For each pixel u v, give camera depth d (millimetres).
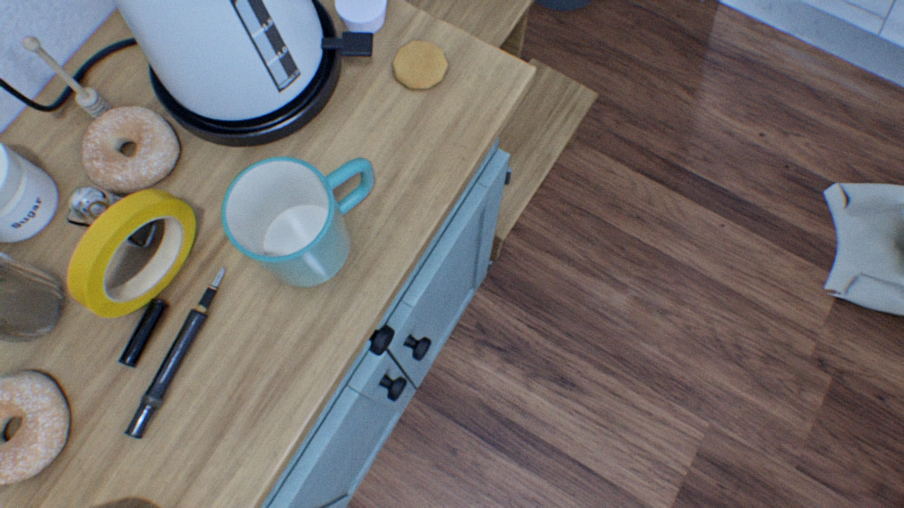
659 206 1509
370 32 580
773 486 1316
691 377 1385
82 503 494
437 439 1347
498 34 1143
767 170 1538
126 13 452
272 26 493
